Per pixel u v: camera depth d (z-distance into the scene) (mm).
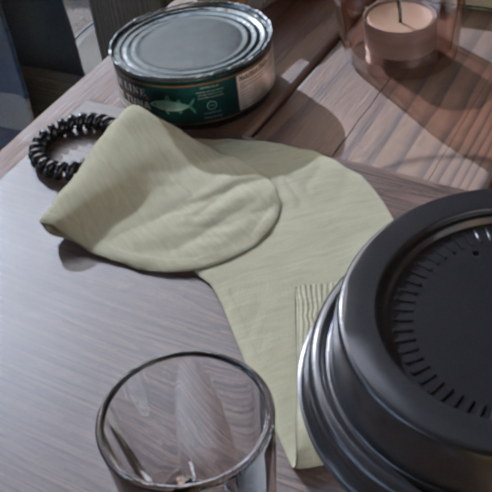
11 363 377
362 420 185
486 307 197
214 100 471
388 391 178
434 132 465
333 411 193
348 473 187
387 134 467
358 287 200
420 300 200
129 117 460
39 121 511
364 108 486
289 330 372
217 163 453
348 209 422
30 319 395
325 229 413
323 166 446
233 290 392
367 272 203
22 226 442
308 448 319
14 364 376
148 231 422
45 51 1105
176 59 482
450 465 170
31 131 505
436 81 499
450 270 205
